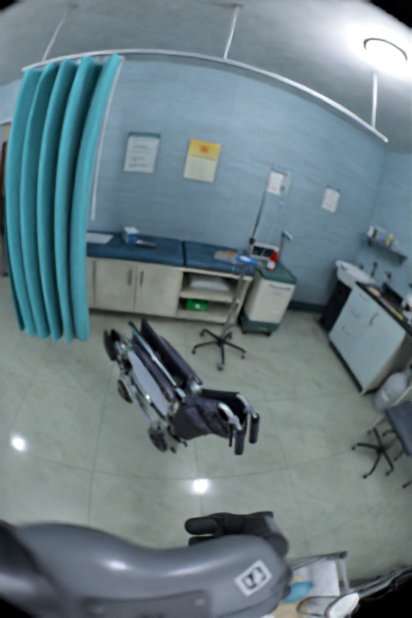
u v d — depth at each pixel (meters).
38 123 0.722
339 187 2.171
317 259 2.690
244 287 2.172
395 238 1.968
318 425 1.503
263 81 1.467
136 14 0.493
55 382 1.453
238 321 2.595
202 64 1.337
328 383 1.931
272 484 1.078
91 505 0.808
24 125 0.708
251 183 2.169
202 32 0.757
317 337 2.596
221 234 2.466
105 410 1.383
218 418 0.707
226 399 0.819
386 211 2.064
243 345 2.249
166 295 2.117
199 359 1.985
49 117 0.683
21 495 0.686
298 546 0.662
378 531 0.568
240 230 2.452
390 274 1.906
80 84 0.625
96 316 2.208
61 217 1.003
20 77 1.033
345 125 1.709
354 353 1.989
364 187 2.145
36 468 0.878
